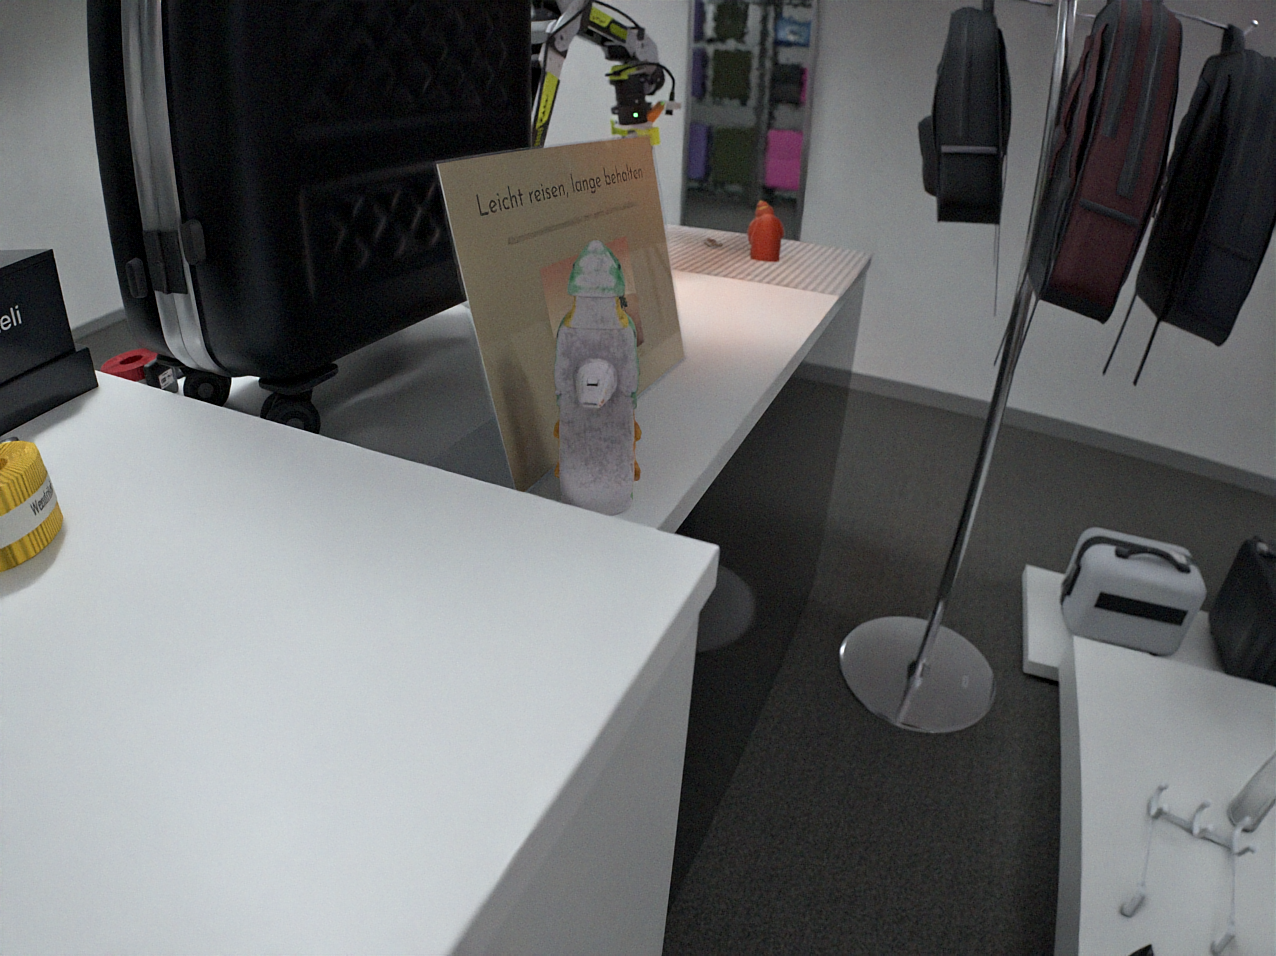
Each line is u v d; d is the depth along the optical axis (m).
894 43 2.392
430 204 0.648
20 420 0.482
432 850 0.216
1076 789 1.146
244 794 0.226
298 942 0.181
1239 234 0.817
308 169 0.499
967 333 2.823
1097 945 0.855
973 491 1.370
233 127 0.437
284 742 0.248
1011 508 2.305
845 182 2.748
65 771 0.219
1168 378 2.506
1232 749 1.152
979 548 2.097
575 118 3.083
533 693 0.280
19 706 0.242
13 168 3.041
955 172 1.161
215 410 0.504
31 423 0.488
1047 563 2.031
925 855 1.215
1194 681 1.331
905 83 2.453
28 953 0.152
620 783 0.330
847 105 2.591
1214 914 0.852
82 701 0.251
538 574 0.346
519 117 0.728
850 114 2.604
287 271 0.512
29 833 0.192
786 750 1.448
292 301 0.526
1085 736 1.226
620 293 0.466
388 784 0.237
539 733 0.262
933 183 1.218
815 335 0.970
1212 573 1.981
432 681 0.282
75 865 0.186
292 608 0.315
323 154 0.508
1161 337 2.451
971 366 2.879
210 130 0.441
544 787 0.241
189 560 0.342
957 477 2.480
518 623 0.315
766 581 1.101
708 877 1.191
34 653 0.270
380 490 0.408
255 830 0.214
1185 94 1.980
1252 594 1.425
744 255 1.331
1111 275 0.816
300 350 0.548
